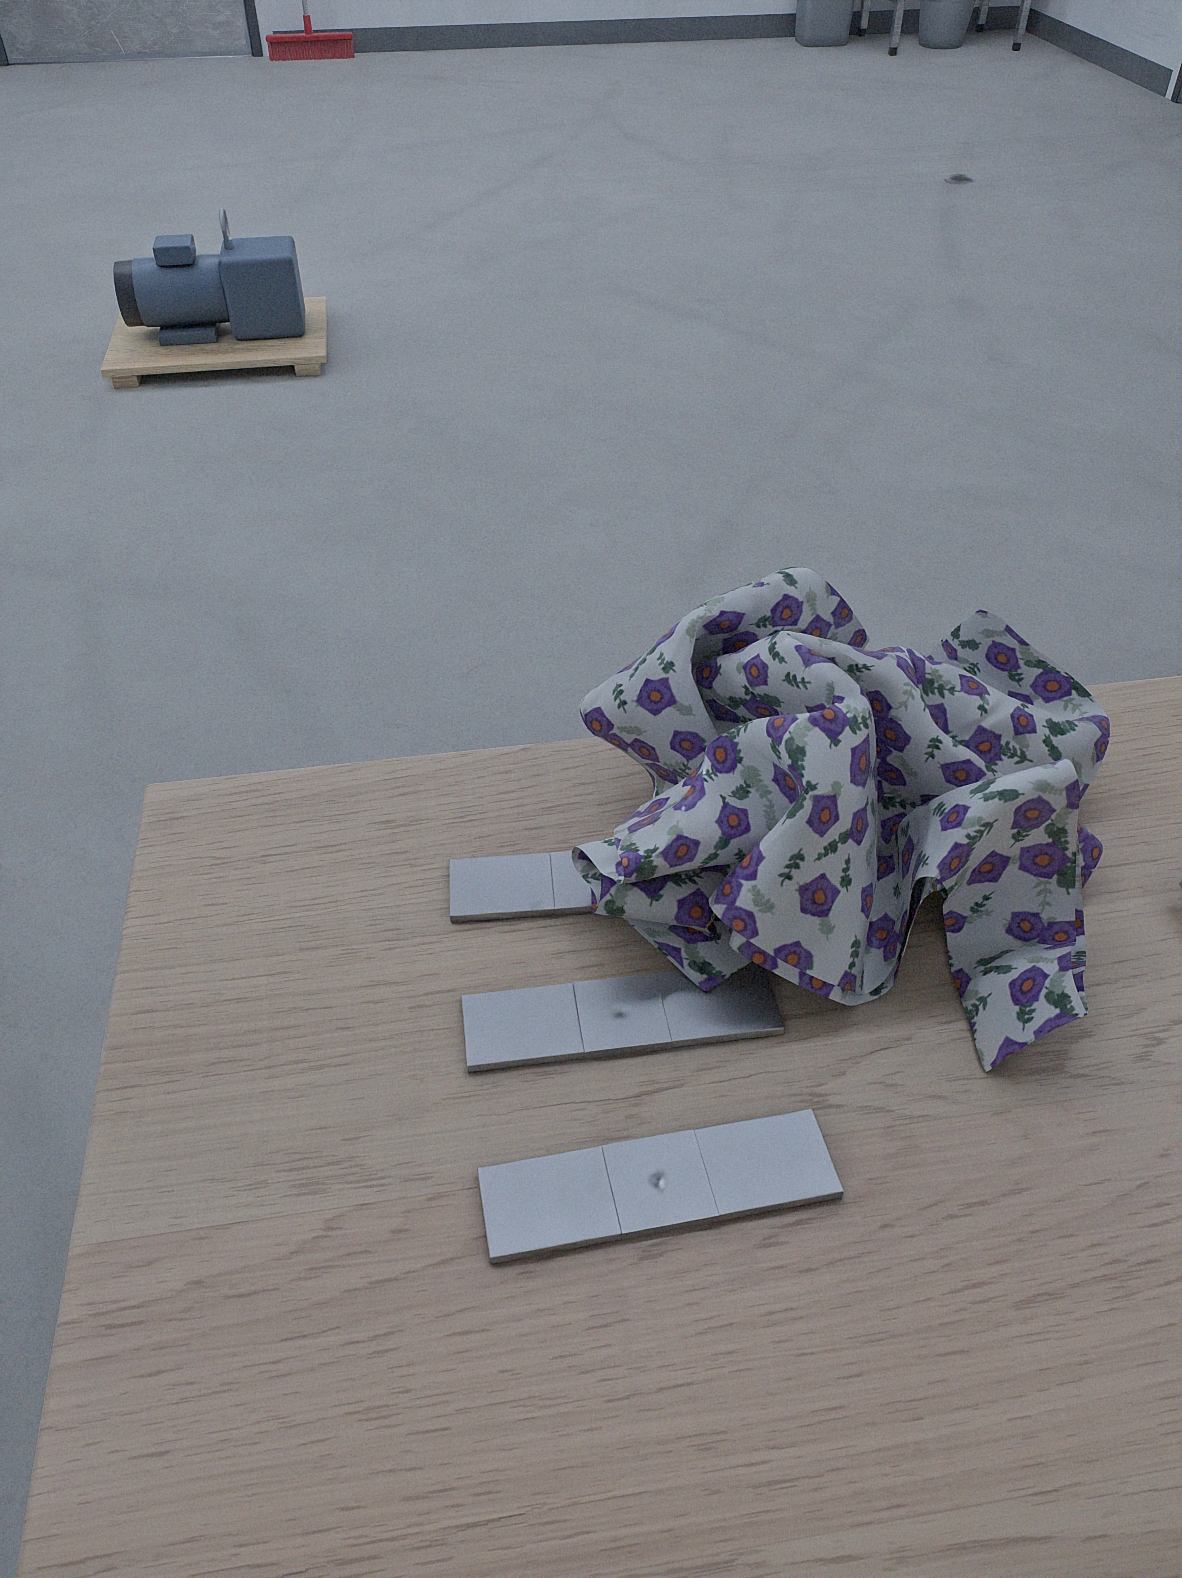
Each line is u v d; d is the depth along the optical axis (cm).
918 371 297.0
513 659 208.3
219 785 50.7
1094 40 543.7
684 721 45.5
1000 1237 35.7
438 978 43.0
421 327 318.4
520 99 499.4
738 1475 31.0
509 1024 41.0
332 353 305.8
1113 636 213.1
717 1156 37.3
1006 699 47.6
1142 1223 36.1
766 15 582.2
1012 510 246.1
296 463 261.8
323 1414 32.1
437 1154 37.8
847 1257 35.3
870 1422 31.9
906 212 388.8
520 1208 36.0
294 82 522.2
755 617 46.5
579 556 233.2
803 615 47.4
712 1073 40.0
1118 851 47.7
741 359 302.6
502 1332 33.7
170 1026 41.5
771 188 408.1
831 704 40.5
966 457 263.3
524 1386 32.6
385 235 373.0
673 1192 36.4
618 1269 35.0
